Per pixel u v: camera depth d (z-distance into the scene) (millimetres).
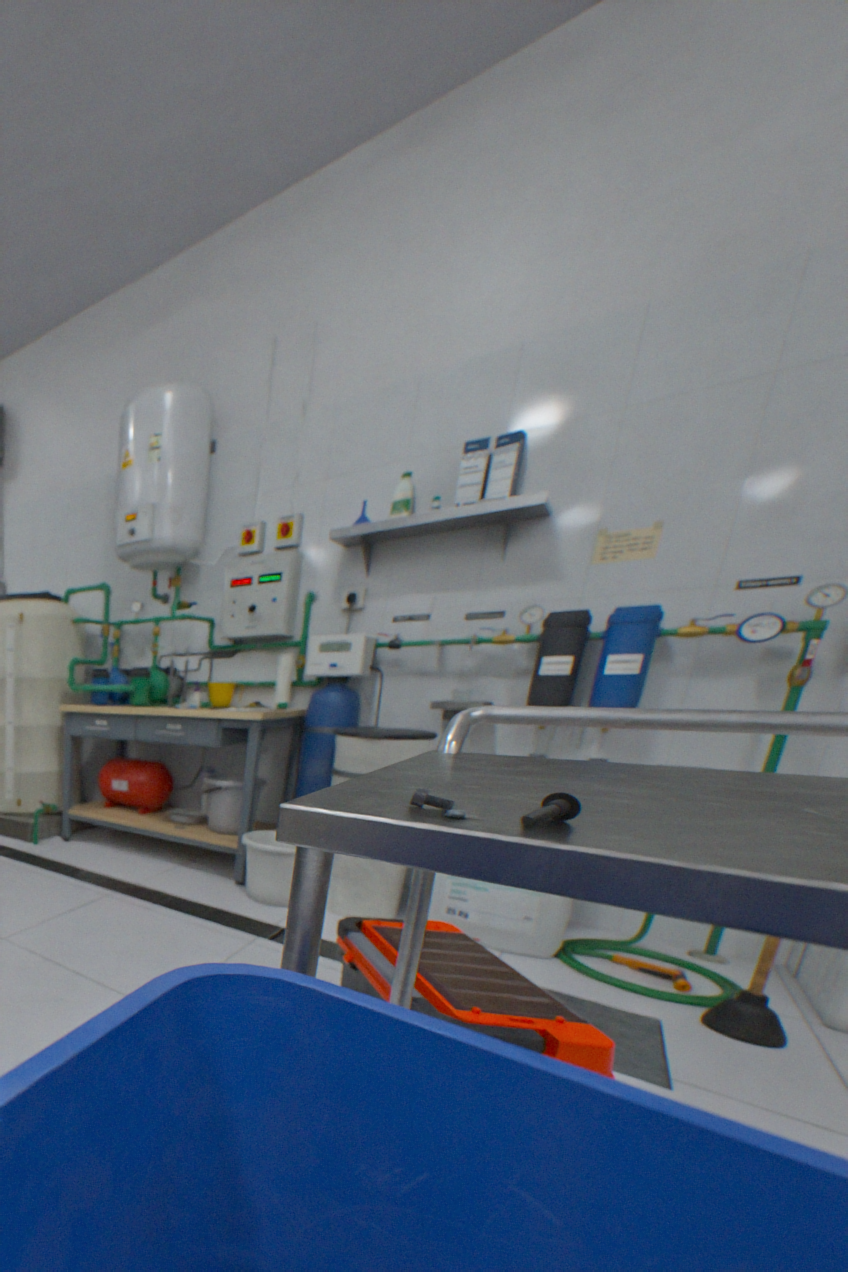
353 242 2298
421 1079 277
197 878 2611
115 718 2853
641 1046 1396
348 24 1825
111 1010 286
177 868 2755
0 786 3334
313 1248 323
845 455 1581
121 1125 288
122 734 2838
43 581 3740
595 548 1946
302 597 2633
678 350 1757
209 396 2606
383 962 1237
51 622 3096
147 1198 317
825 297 1565
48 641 3114
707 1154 212
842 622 1626
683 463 1784
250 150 2255
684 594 1824
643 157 1752
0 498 3911
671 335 1762
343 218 2309
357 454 2394
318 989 308
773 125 1585
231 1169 344
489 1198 262
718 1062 1336
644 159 1752
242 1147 340
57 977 1720
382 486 2349
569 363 1924
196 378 2831
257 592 2660
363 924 1431
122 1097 286
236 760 2984
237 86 2014
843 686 1641
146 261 2844
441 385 2167
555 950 1830
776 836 319
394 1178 290
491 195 1999
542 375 1973
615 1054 1365
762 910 257
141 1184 311
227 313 2680
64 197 2473
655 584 1864
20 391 3640
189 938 1988
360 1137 299
